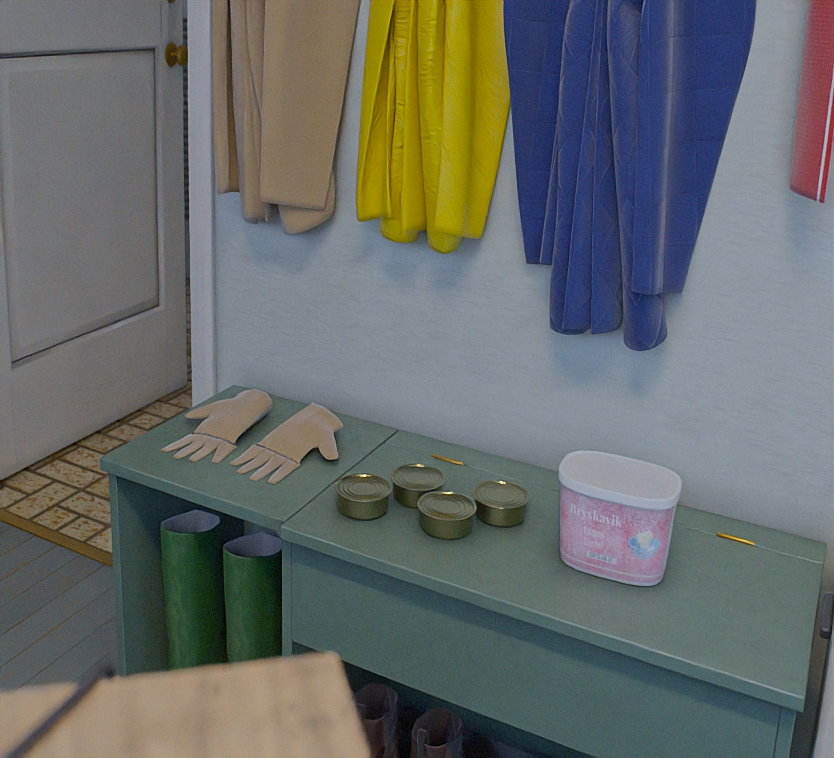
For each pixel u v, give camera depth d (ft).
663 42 4.670
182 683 1.320
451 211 5.338
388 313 6.068
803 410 5.067
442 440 6.071
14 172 8.627
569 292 5.101
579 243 5.038
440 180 5.302
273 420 6.109
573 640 4.412
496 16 5.358
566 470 4.685
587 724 4.463
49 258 9.160
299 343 6.411
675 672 4.219
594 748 4.472
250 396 6.060
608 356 5.489
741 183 4.987
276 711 1.282
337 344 6.280
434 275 5.875
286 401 6.400
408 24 5.261
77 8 9.026
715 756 4.211
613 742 4.421
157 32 10.088
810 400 5.041
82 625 7.099
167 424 5.958
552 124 5.301
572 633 4.303
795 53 4.749
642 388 5.436
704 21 4.848
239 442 5.786
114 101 9.668
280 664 1.373
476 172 5.496
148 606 5.936
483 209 5.561
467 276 5.780
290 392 6.520
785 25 4.744
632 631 4.258
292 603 5.108
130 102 9.882
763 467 5.218
